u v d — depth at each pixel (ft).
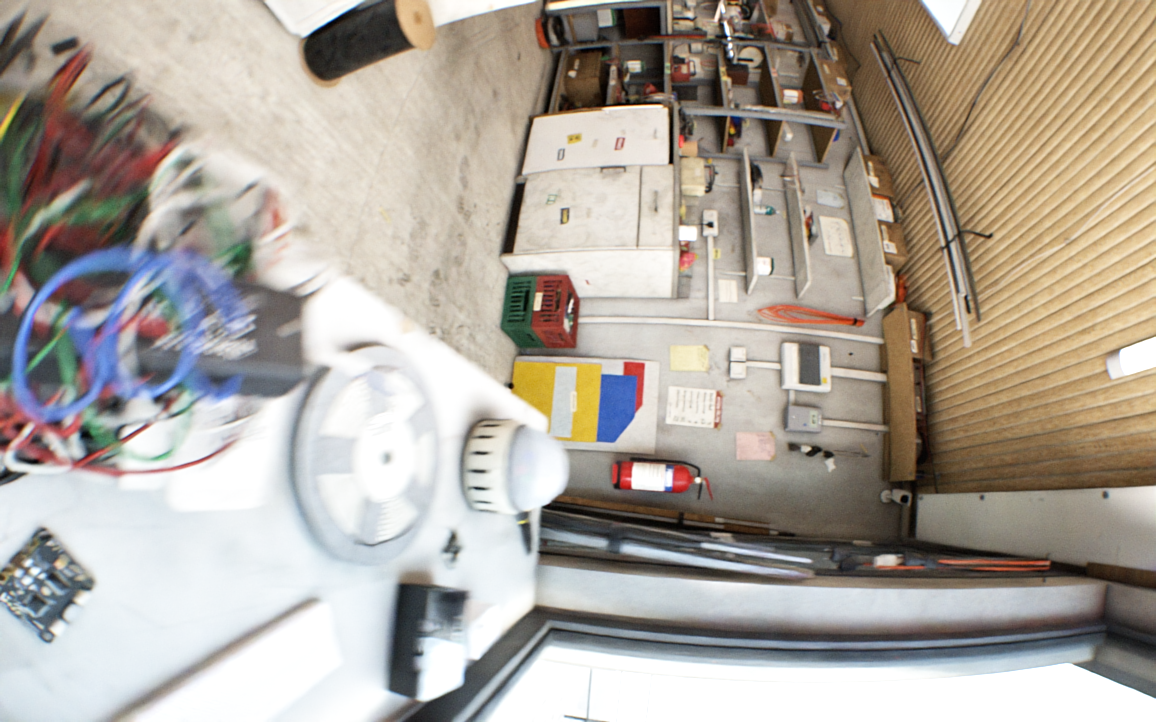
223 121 1.394
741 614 2.352
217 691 0.489
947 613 2.097
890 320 5.905
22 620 0.195
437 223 4.106
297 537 0.743
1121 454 2.024
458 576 1.523
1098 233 1.895
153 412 0.274
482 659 1.694
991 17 1.932
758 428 6.622
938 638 1.988
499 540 1.937
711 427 6.750
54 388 0.251
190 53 0.949
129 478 0.308
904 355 5.532
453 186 4.259
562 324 6.145
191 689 0.441
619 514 6.628
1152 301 1.462
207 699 0.464
